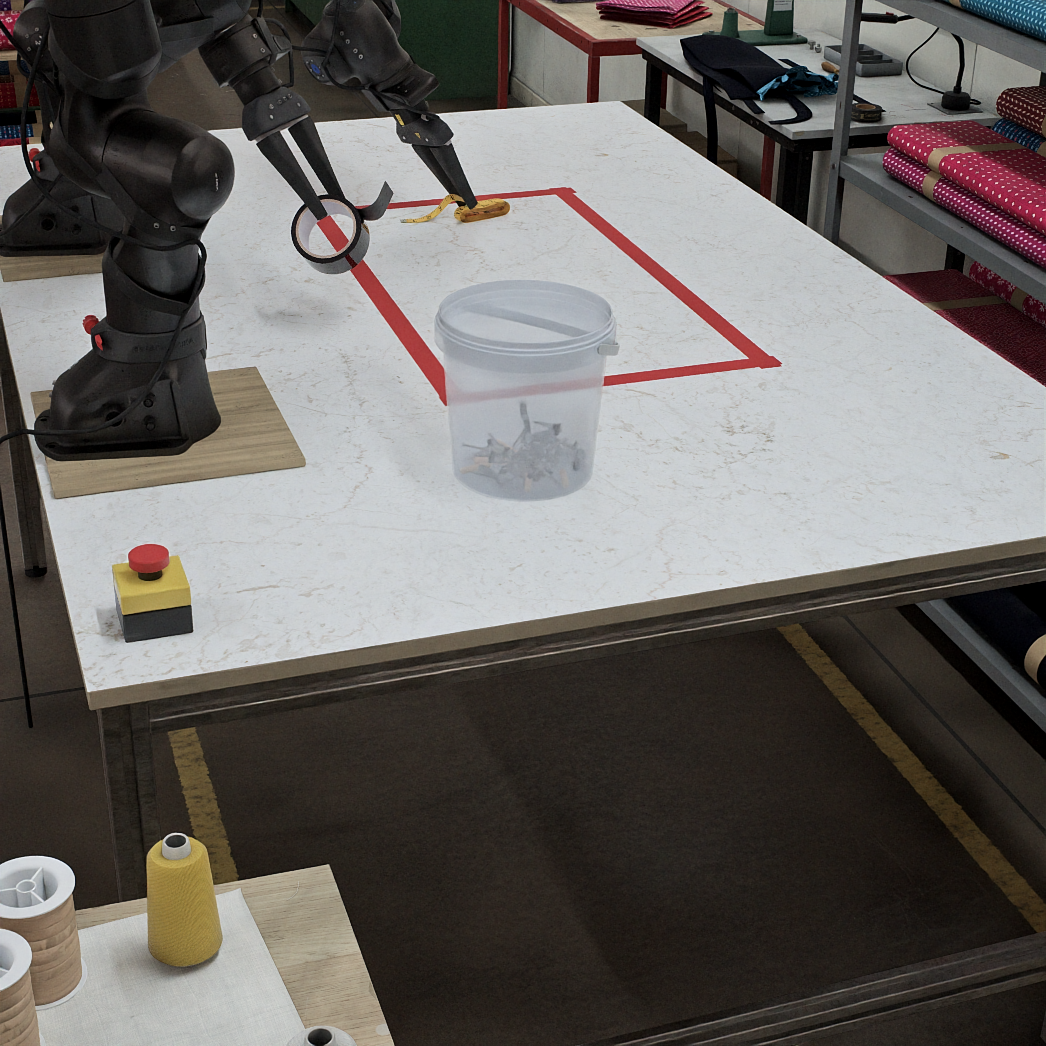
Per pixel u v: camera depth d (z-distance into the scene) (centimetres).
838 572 191.0
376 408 225.8
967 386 235.8
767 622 192.1
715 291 265.8
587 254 279.4
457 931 269.9
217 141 195.6
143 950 147.8
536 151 330.0
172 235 199.3
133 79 192.0
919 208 325.5
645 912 274.6
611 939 268.9
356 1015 141.7
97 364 208.9
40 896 142.4
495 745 313.5
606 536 196.5
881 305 262.0
